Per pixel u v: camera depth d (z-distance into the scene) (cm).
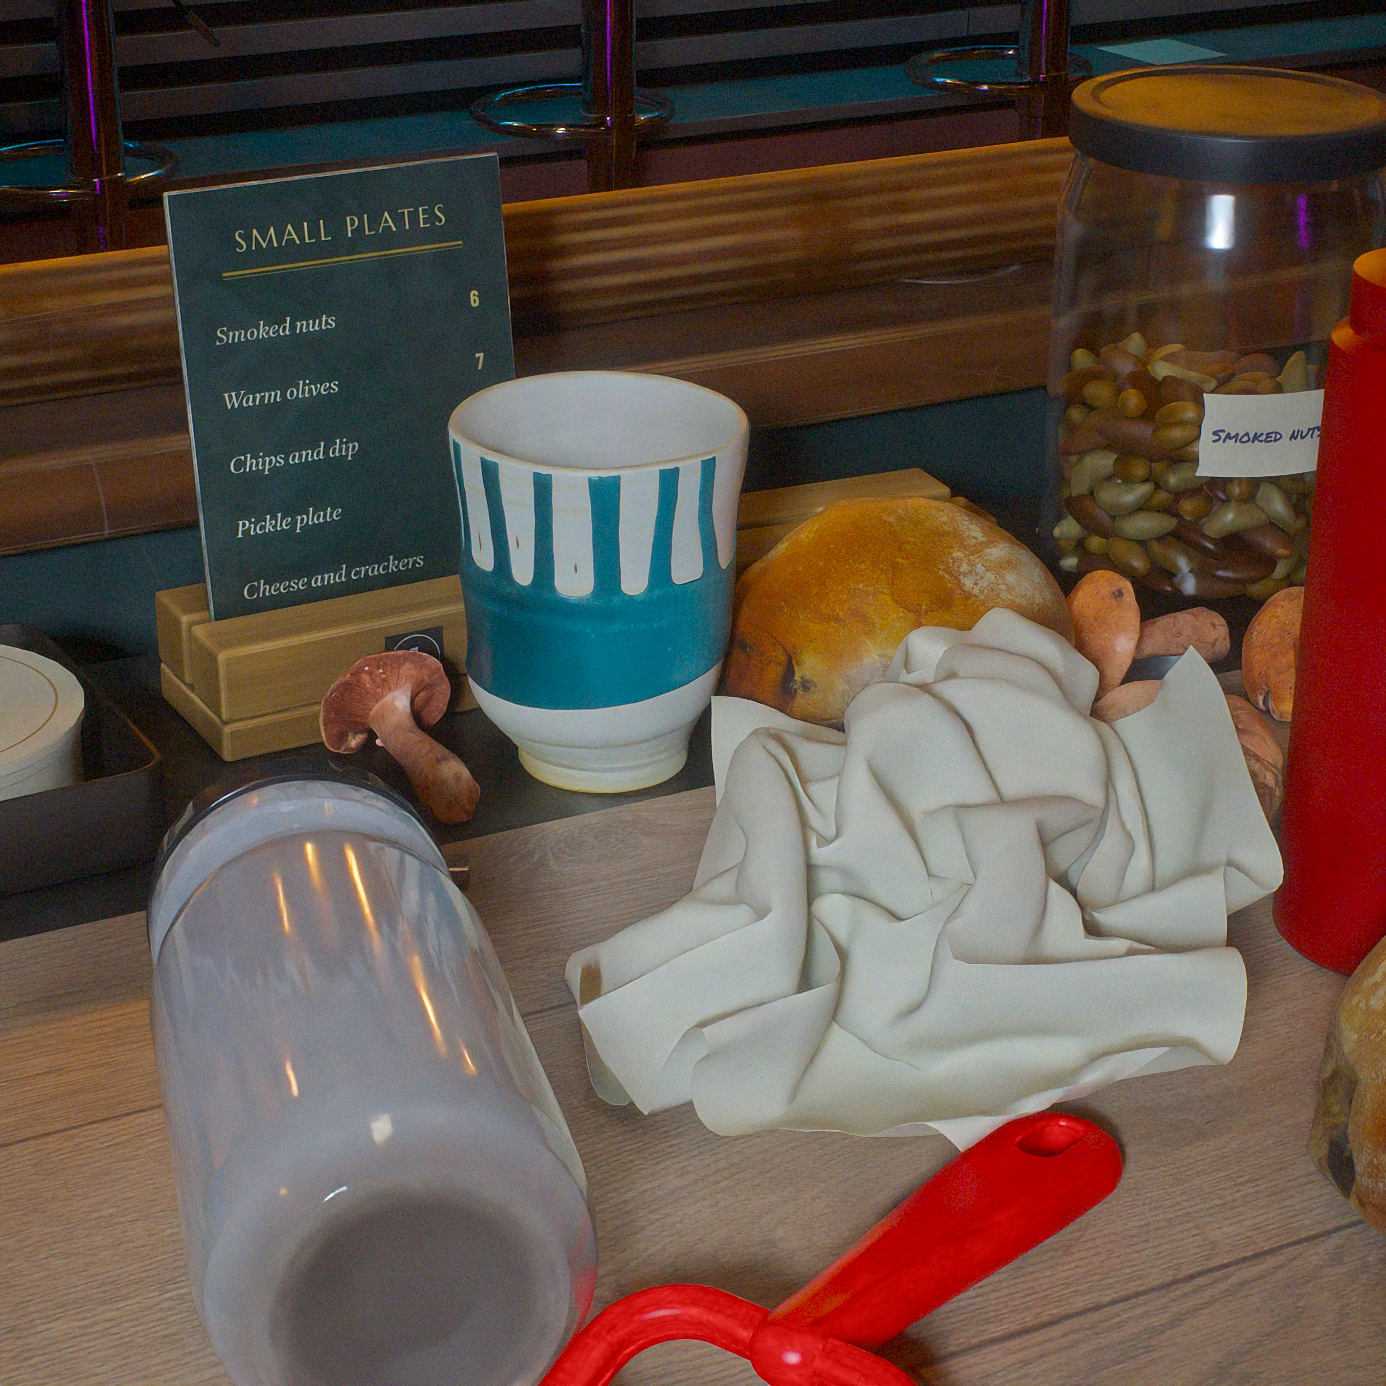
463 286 83.4
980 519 82.1
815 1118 63.3
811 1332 53.1
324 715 79.9
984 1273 57.1
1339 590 66.8
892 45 386.7
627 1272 59.0
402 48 354.9
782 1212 60.9
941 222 102.9
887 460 102.8
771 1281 58.7
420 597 83.3
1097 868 70.5
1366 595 66.2
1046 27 346.6
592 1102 64.8
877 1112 63.7
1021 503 100.5
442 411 84.0
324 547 83.2
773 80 376.9
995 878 64.3
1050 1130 61.9
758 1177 62.1
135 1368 56.0
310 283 81.1
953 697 69.3
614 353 95.9
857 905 65.7
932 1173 62.3
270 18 345.8
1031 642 74.1
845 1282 54.8
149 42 338.3
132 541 90.6
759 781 66.6
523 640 76.8
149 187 304.2
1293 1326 57.5
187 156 337.3
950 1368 56.2
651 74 371.8
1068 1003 63.8
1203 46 398.8
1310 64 396.8
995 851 64.6
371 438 83.1
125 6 335.4
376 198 81.5
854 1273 55.2
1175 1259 59.5
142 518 88.3
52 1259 59.2
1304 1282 58.9
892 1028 64.7
